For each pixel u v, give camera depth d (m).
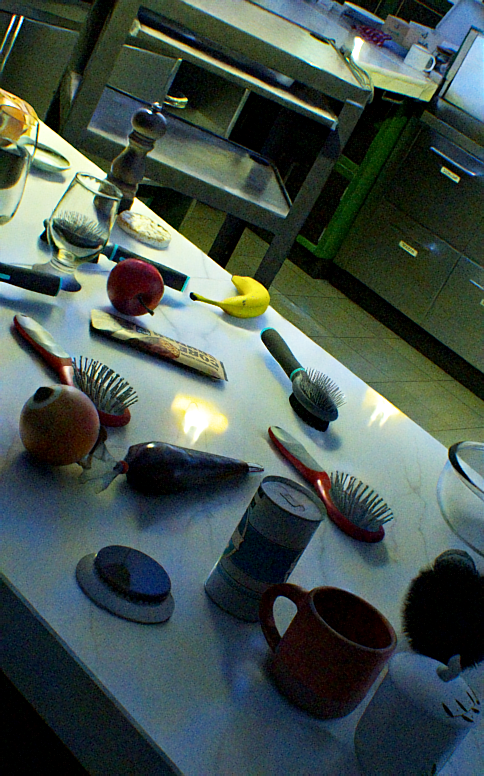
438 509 1.751
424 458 1.883
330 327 5.333
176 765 1.073
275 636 1.268
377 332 5.558
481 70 5.352
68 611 1.182
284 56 3.451
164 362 1.751
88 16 3.863
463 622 1.335
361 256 5.678
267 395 1.816
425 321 5.503
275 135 4.124
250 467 1.553
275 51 3.443
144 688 1.138
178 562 1.337
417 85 5.316
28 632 1.165
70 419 1.339
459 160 5.394
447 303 5.441
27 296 1.730
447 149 5.425
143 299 1.805
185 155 3.747
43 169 2.180
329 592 1.250
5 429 1.407
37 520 1.285
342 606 1.262
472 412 5.237
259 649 1.270
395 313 5.650
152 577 1.246
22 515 1.280
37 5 3.852
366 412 1.933
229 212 3.619
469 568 1.395
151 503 1.414
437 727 1.123
